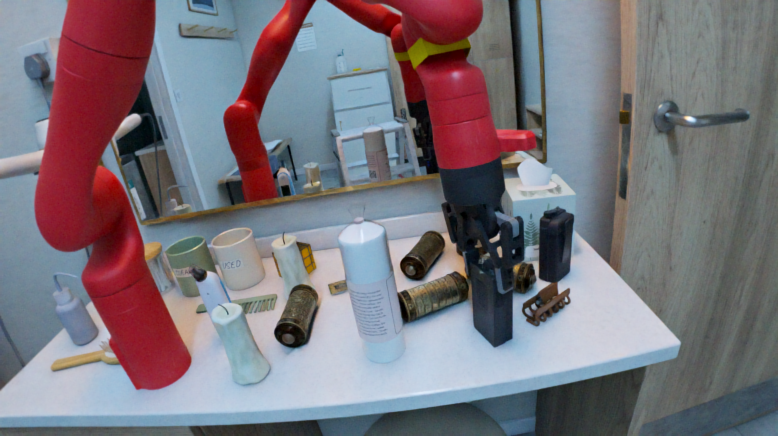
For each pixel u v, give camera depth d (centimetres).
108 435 52.7
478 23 37.7
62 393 53.3
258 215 85.8
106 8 30.3
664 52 54.2
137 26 33.1
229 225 86.5
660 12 51.6
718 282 75.0
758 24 53.4
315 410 48.4
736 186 65.6
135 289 48.4
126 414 48.9
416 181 84.0
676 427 95.7
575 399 80.9
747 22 53.1
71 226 40.3
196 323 68.0
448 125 42.1
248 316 68.2
